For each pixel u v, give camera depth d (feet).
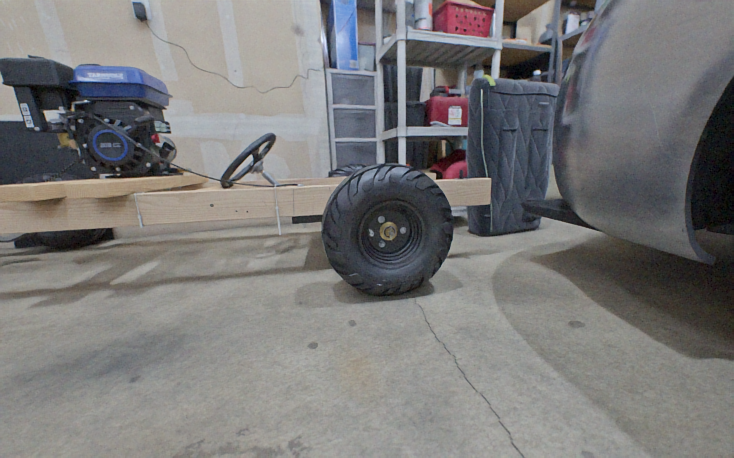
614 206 1.763
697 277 2.685
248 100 5.076
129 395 1.493
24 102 2.714
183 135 4.900
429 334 1.935
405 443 1.193
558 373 1.551
